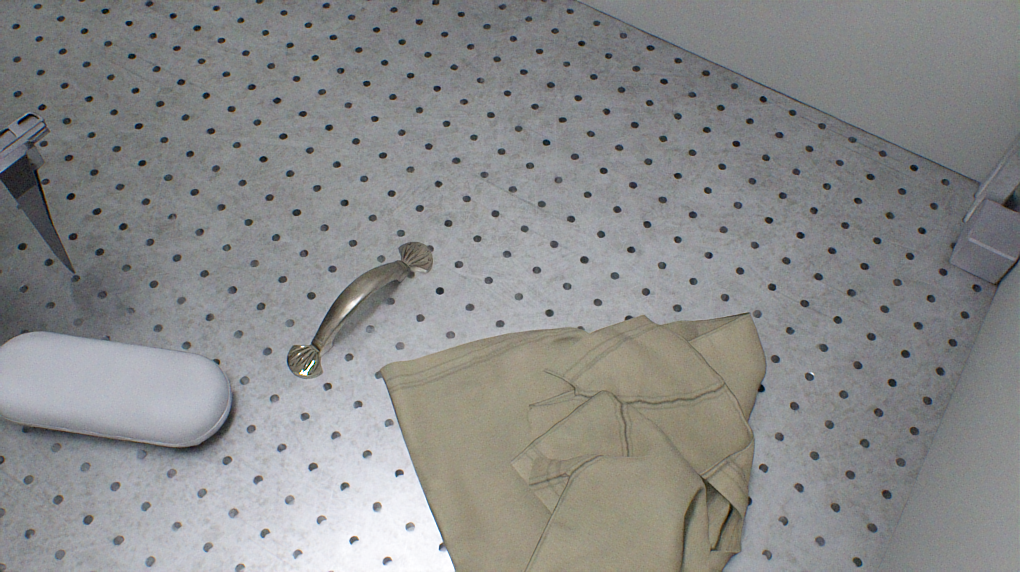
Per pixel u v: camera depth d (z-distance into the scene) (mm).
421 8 841
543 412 661
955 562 483
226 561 627
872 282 725
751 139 783
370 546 633
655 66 816
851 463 662
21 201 636
